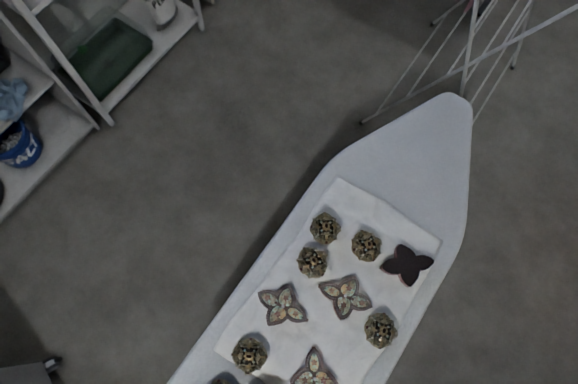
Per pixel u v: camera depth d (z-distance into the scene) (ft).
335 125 6.541
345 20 7.241
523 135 6.547
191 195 6.103
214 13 7.236
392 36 7.145
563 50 7.116
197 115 6.553
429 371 5.359
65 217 5.953
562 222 6.074
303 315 2.737
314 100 6.687
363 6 7.353
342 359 2.705
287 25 7.180
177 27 6.637
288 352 2.714
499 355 5.441
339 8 7.328
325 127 6.526
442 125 3.308
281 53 6.981
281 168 6.276
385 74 6.881
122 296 5.599
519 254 5.901
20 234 5.857
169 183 6.159
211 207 6.047
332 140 6.452
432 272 2.912
